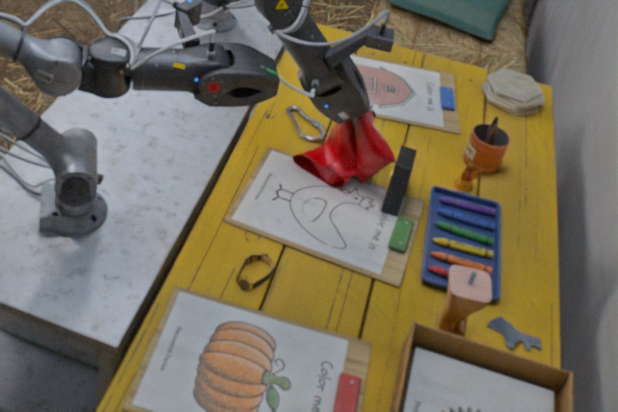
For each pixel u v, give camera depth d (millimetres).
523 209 1446
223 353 1105
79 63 1147
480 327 1200
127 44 1164
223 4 1829
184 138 1513
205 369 1079
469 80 1802
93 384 1362
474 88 1776
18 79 2449
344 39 1237
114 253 1249
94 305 1159
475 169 1520
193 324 1142
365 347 1142
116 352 1110
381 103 1675
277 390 1064
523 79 1754
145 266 1235
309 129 1577
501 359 1102
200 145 1501
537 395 1074
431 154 1555
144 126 1528
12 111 1175
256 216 1347
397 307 1218
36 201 1323
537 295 1269
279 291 1220
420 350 1122
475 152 1509
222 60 1179
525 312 1235
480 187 1488
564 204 1738
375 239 1333
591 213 1515
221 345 1116
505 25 2407
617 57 1642
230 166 1455
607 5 1851
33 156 1416
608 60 1704
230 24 1864
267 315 1172
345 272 1269
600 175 1530
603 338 1254
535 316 1230
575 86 1951
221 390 1054
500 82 1731
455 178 1501
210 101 1182
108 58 1138
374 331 1174
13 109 1177
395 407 1003
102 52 1147
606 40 1765
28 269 1199
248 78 1171
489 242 1345
